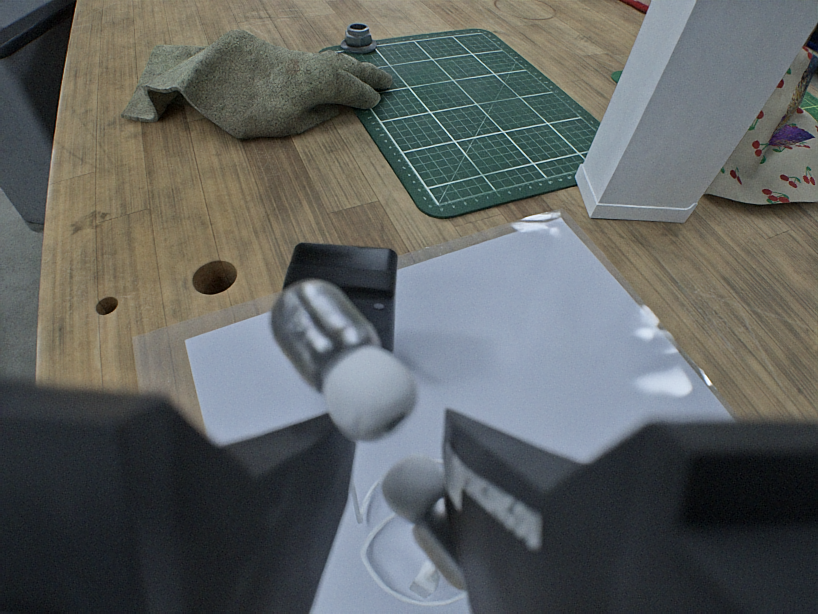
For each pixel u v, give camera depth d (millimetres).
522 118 430
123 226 325
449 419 97
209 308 288
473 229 341
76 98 427
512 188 367
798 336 302
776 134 448
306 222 336
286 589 61
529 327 293
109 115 409
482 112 431
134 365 261
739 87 261
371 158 384
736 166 386
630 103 293
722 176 376
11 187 1267
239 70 384
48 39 983
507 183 371
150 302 288
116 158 371
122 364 261
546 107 445
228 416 247
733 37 235
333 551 212
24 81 959
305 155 382
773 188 388
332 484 81
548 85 473
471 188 364
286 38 512
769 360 289
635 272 327
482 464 73
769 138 379
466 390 265
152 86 370
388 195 358
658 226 357
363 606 199
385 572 208
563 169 387
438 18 567
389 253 206
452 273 315
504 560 62
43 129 1053
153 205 339
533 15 596
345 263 201
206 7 564
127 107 403
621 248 340
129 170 362
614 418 260
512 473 61
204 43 500
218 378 260
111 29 524
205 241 320
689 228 359
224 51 378
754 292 324
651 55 265
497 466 66
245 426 245
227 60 380
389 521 222
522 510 56
